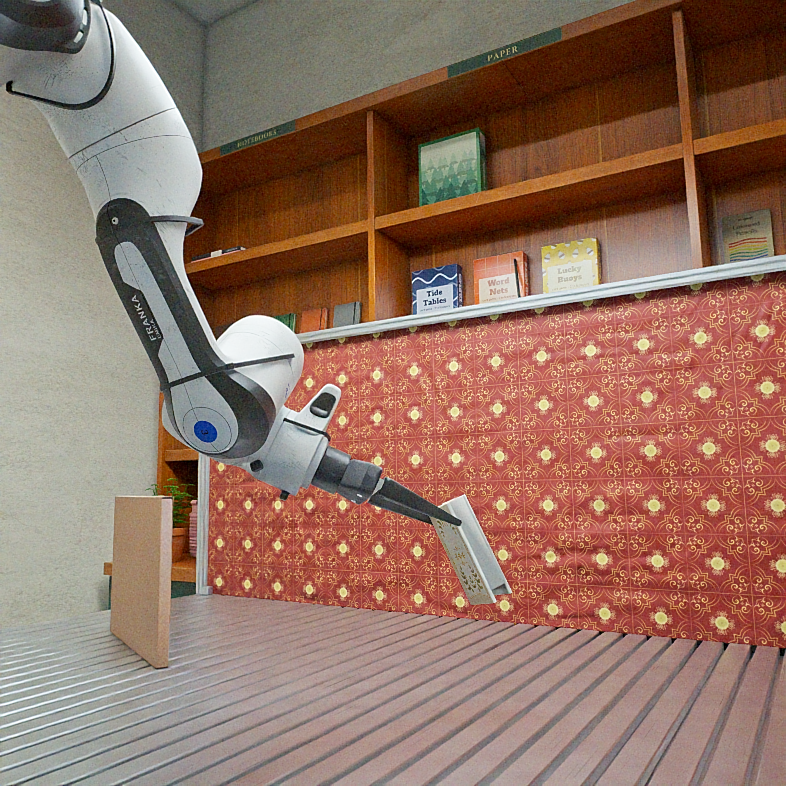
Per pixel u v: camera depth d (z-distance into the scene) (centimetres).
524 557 127.0
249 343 69.4
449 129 201.6
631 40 163.1
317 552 151.9
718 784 57.5
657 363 118.3
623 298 122.6
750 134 141.8
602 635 115.0
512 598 127.4
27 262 195.0
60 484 198.2
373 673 94.2
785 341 108.4
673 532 114.1
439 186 194.6
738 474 109.9
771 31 159.9
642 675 94.1
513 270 181.7
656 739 68.0
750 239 155.3
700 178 156.1
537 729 71.4
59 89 57.8
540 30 193.1
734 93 162.6
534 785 59.1
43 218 200.4
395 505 83.2
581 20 161.0
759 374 109.8
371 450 147.3
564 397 126.3
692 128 149.8
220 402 63.0
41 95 58.6
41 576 191.0
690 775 59.4
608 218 174.8
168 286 60.7
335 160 221.5
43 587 191.2
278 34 245.2
